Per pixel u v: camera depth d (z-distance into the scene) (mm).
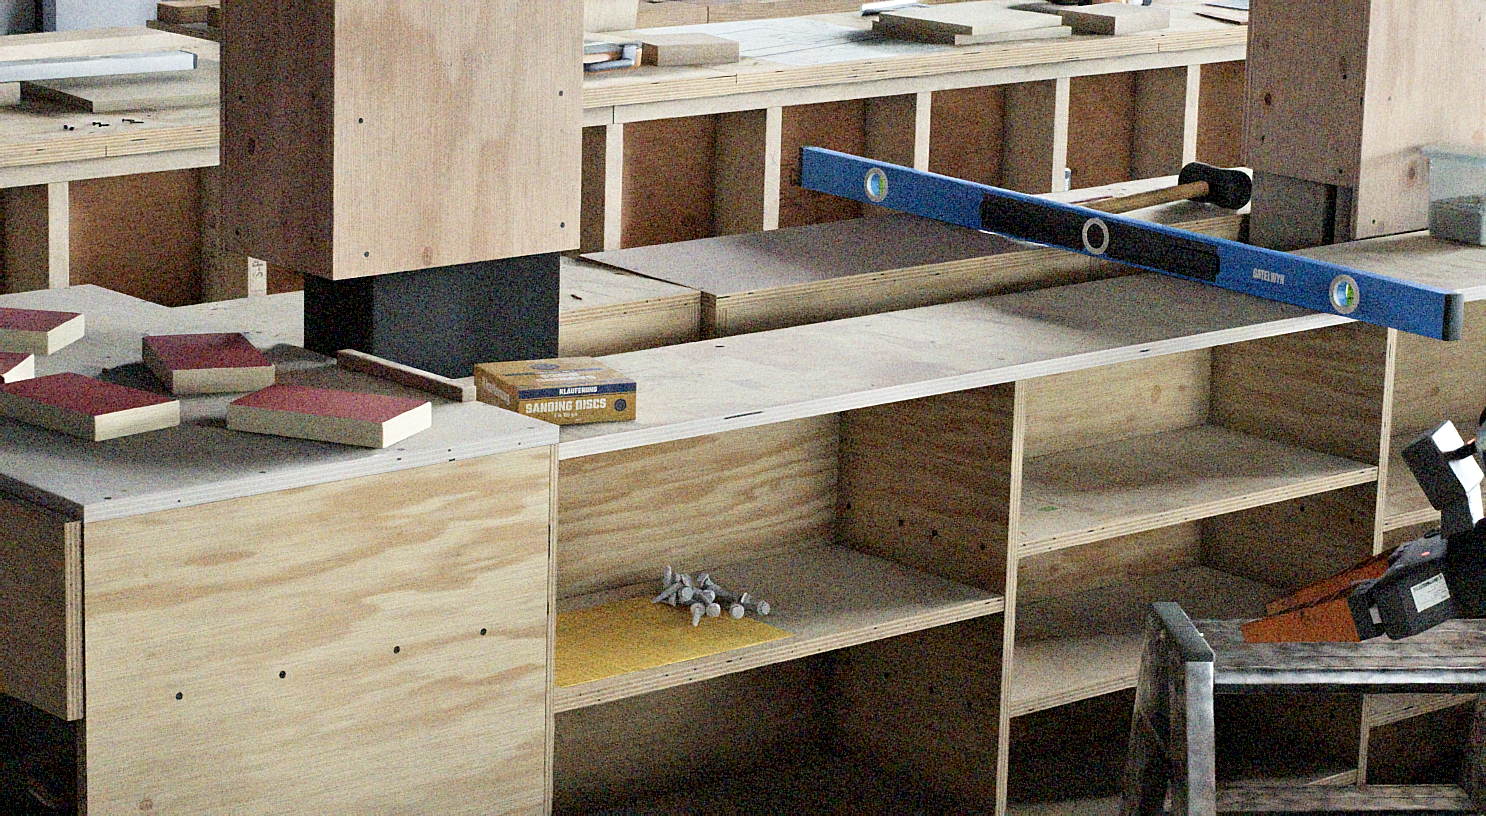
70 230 6260
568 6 4345
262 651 3776
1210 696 4054
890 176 5448
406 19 4199
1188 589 5112
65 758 4200
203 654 3729
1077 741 5139
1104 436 5061
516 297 4392
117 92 6379
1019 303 4848
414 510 3869
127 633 3665
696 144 7123
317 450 3841
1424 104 5404
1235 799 4347
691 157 7121
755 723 4734
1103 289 4952
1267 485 4863
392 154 4221
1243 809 4313
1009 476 4521
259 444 3858
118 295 4562
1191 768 4041
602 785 4584
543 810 4060
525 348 4415
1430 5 5372
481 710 3977
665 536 4577
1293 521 5102
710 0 9015
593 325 4761
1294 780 5018
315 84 4179
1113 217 5124
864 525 4722
